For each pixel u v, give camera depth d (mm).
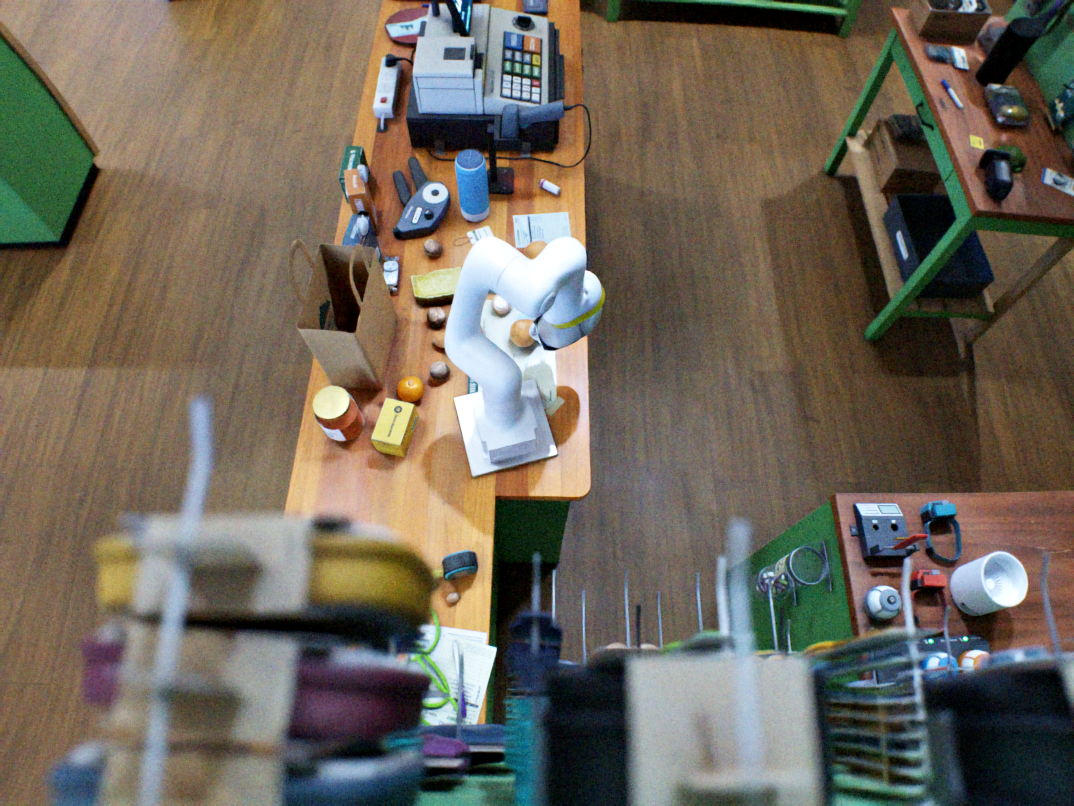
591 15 3463
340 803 271
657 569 2208
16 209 2484
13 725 1949
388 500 1372
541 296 1048
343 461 1409
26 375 2491
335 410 1329
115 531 2233
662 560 2221
